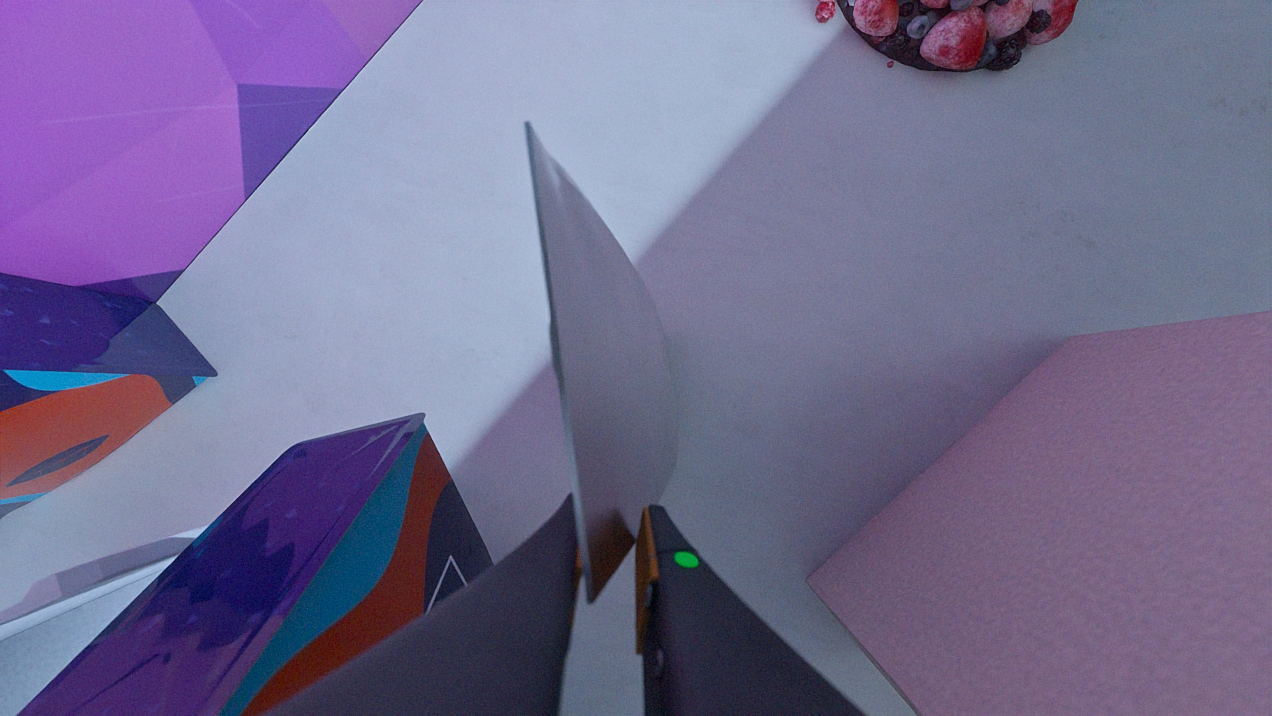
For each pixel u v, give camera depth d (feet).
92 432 1.068
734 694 0.205
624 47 1.205
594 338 0.344
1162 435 0.707
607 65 1.204
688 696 0.204
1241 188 1.105
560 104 1.202
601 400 0.336
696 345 1.138
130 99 0.900
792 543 1.093
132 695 0.434
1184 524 0.585
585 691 1.090
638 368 0.511
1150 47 1.140
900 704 1.055
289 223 1.212
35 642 0.822
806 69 1.178
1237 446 0.613
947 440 1.093
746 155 1.168
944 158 1.144
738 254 1.150
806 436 1.109
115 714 0.421
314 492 0.647
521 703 0.186
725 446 1.117
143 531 1.169
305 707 0.172
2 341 0.815
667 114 1.186
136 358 1.018
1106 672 0.520
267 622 0.457
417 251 1.190
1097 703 0.504
